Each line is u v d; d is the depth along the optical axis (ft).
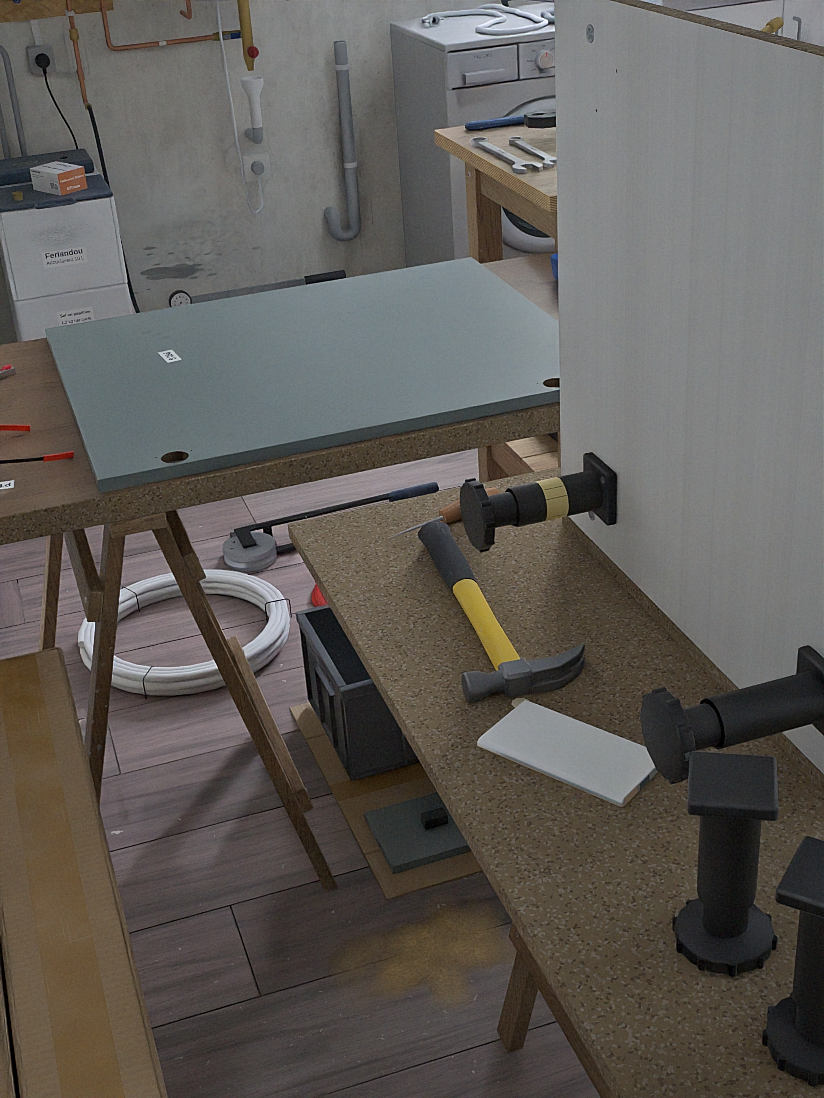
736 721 3.636
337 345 6.851
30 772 4.988
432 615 4.868
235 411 6.221
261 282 15.380
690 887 3.631
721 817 3.209
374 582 5.090
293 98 14.622
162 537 6.139
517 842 3.824
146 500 5.765
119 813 7.989
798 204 3.431
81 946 4.223
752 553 4.014
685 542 4.407
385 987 6.719
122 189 14.473
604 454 4.860
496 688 4.387
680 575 4.490
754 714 3.651
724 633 4.284
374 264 15.705
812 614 3.772
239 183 14.829
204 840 7.739
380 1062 6.337
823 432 3.537
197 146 14.524
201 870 7.528
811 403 3.561
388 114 15.014
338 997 6.688
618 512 4.850
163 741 8.561
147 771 8.311
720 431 4.042
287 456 5.918
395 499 10.884
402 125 14.552
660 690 3.645
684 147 3.898
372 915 7.150
